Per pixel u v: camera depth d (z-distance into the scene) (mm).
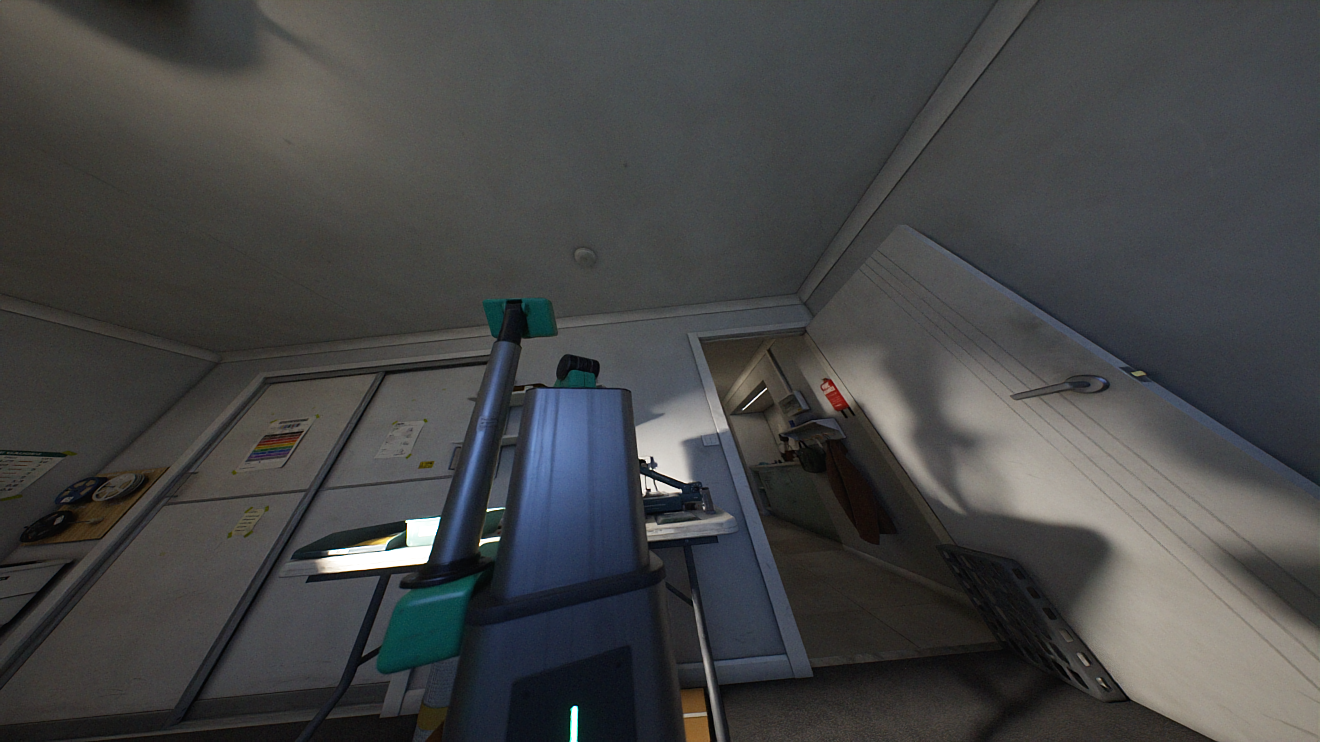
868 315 1249
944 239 993
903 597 1259
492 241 1266
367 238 1193
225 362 1934
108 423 1512
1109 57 611
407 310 1670
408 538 672
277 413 1656
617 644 242
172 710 916
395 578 1134
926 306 988
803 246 1477
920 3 712
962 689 752
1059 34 671
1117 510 641
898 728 663
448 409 1634
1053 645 801
